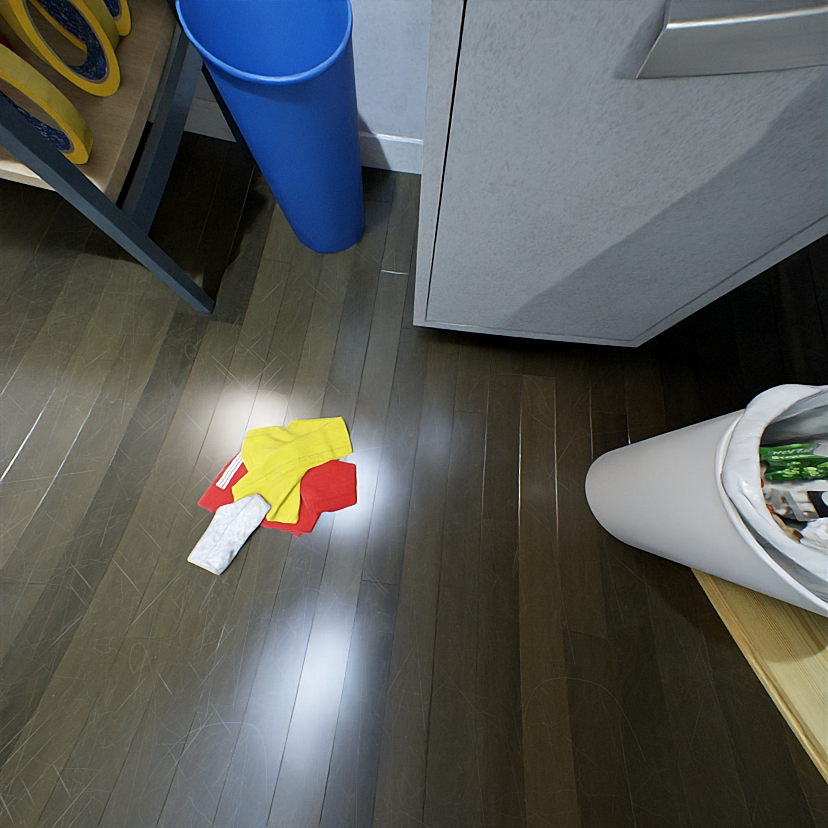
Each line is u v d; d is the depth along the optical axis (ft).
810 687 1.765
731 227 1.277
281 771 1.698
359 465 2.121
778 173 1.112
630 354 2.389
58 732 1.751
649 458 1.587
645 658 1.853
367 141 2.695
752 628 1.820
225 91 1.725
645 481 1.557
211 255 2.580
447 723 1.750
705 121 0.991
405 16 2.107
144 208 1.897
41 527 2.002
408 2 2.062
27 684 1.803
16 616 1.882
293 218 2.356
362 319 2.450
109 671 1.810
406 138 2.648
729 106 0.964
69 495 2.052
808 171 1.109
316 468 2.031
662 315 1.764
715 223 1.263
